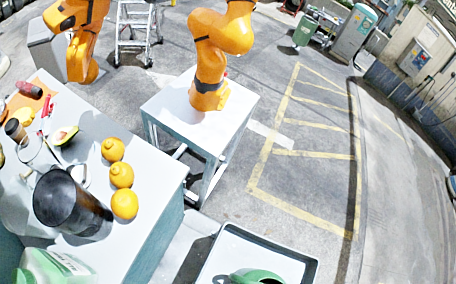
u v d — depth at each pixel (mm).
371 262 1388
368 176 2019
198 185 1440
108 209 364
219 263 788
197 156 1576
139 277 523
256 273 654
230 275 642
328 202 1665
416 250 1573
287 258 876
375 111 3049
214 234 1127
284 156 1826
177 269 945
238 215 1386
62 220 257
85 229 251
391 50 2971
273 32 3602
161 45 2336
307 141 2031
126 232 372
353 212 1673
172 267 943
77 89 1572
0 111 316
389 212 1800
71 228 214
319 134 2156
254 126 1930
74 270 209
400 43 2753
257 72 2509
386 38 5285
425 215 1971
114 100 1640
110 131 499
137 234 379
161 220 511
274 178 1660
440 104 2995
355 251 1431
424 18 2071
